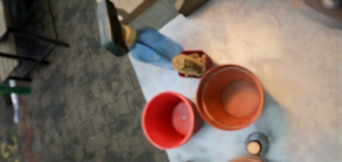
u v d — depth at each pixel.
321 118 0.377
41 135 2.138
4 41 2.093
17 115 2.395
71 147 1.911
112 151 1.687
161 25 0.697
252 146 0.334
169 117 0.503
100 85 1.825
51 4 2.305
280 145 0.404
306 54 0.400
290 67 0.410
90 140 1.809
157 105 0.459
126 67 1.714
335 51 0.377
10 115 2.472
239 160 0.416
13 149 2.373
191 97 0.498
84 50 1.966
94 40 1.919
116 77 1.752
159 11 0.632
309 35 0.400
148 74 0.562
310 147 0.380
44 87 2.195
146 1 0.551
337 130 0.363
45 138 2.101
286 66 0.414
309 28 0.401
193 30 0.515
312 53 0.395
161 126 0.473
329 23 0.371
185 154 0.490
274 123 0.413
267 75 0.428
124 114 1.672
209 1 0.504
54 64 2.156
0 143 2.530
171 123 0.503
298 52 0.406
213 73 0.403
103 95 1.796
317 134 0.377
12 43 2.034
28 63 2.392
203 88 0.410
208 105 0.415
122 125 1.669
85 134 1.845
